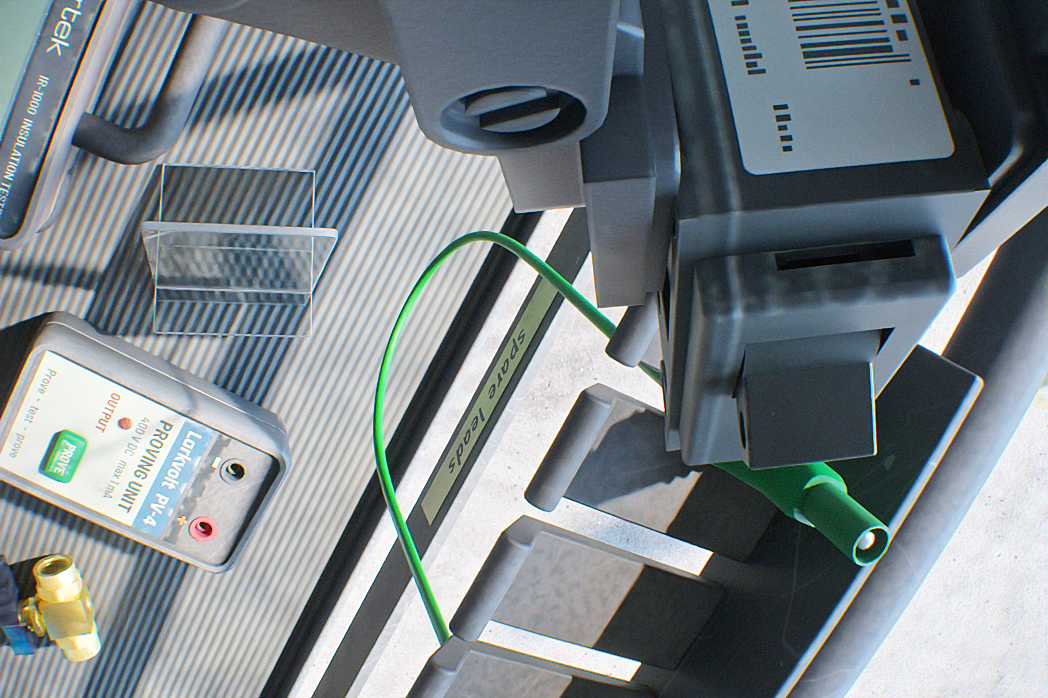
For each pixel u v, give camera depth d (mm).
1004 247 177
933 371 176
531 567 187
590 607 194
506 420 377
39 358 390
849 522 147
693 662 203
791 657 179
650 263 90
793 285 76
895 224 74
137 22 395
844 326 80
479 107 59
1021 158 66
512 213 471
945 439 168
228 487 433
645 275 89
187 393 424
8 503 449
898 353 89
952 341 182
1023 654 2064
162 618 492
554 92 60
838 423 90
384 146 444
